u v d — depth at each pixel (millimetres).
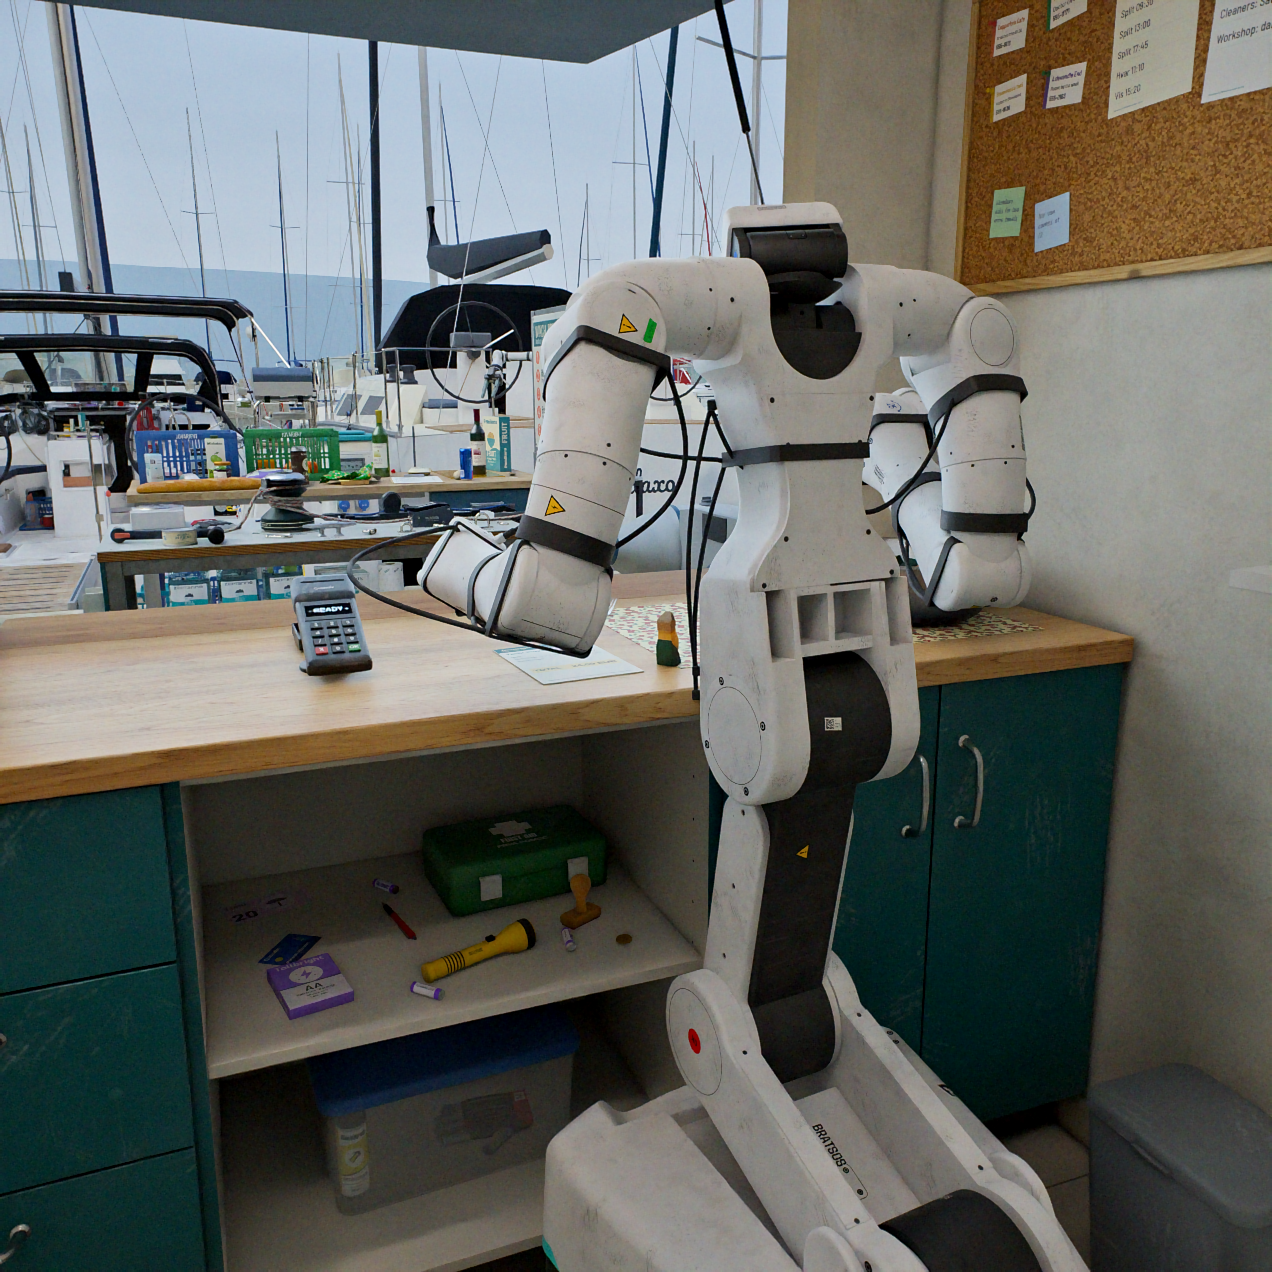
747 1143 1269
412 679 1486
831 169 2008
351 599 1576
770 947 1297
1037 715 1690
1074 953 1824
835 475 1173
